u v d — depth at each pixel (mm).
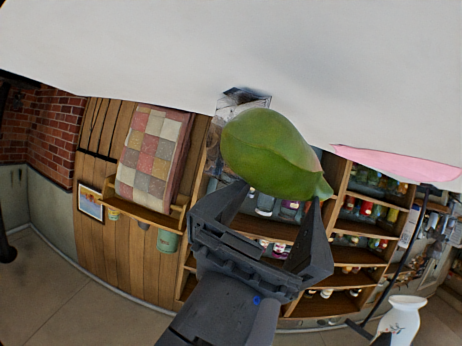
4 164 568
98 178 1024
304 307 957
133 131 860
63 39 95
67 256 1076
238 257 98
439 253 509
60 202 1033
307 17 80
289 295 97
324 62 125
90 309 757
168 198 890
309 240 124
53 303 531
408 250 389
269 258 1101
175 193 994
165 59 185
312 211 150
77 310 658
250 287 104
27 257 655
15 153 730
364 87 134
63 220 1050
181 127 857
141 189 899
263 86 219
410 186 846
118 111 948
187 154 1008
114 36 122
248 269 102
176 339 68
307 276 111
